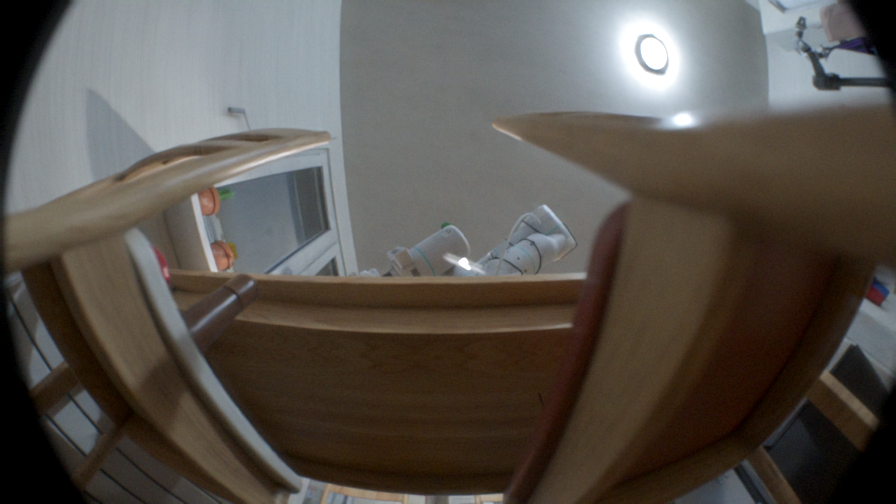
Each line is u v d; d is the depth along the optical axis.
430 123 1.901
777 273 0.113
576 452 0.124
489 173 2.044
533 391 0.523
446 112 1.874
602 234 0.111
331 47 1.529
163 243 0.523
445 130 1.922
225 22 0.597
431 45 1.686
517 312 0.417
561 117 0.158
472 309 0.429
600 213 2.169
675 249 0.068
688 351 0.061
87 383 0.129
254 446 0.180
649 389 0.075
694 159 0.051
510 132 0.289
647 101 1.813
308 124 1.401
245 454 0.178
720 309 0.055
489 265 0.687
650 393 0.074
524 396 0.529
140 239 0.110
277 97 1.060
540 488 0.175
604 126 0.103
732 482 0.751
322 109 1.553
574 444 0.128
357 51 1.676
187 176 0.145
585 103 1.844
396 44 1.673
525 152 1.988
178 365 0.130
